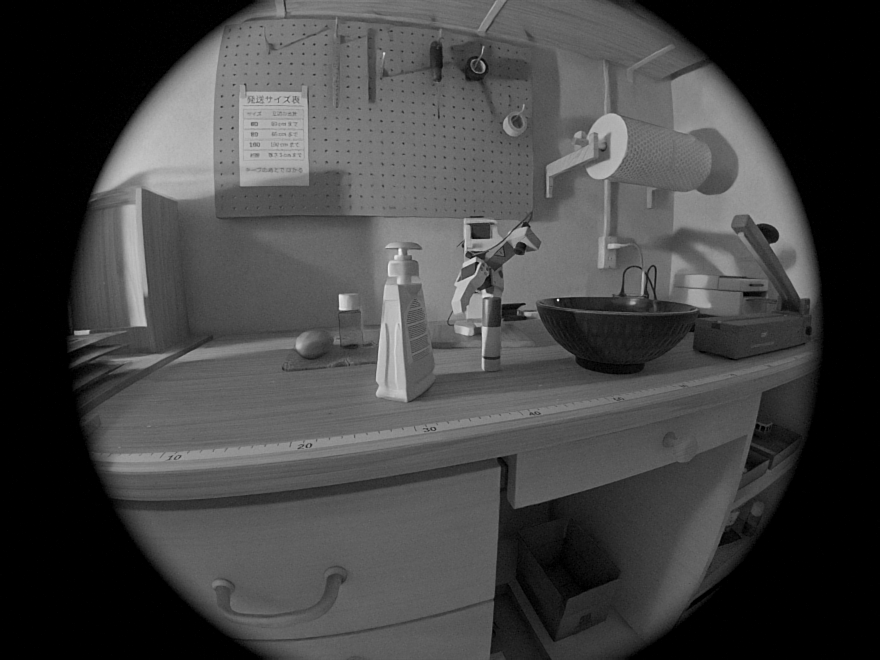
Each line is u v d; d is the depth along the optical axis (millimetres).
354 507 263
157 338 554
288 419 294
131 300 634
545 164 875
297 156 684
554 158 879
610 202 940
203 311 706
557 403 323
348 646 287
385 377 335
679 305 426
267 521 244
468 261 487
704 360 452
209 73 618
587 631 664
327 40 654
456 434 266
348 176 722
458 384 382
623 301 506
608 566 695
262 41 615
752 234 441
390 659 305
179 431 262
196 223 672
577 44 798
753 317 503
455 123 765
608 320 345
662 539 600
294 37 633
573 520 836
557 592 630
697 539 521
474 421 288
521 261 903
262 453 235
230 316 725
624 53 812
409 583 291
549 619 668
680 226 1012
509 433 273
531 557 739
